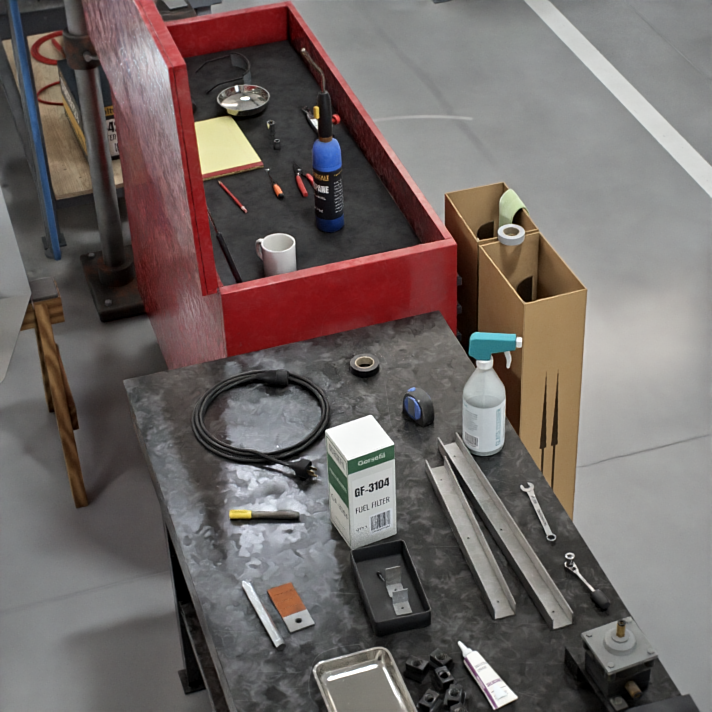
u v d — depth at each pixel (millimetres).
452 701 2884
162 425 3550
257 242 3980
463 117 6546
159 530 4702
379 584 3146
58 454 4981
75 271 5763
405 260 3857
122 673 4277
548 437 3982
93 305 5596
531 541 3231
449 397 3596
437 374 3662
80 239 5925
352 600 3119
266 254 3917
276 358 3727
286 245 3975
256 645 3036
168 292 4640
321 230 4144
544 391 3888
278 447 3480
